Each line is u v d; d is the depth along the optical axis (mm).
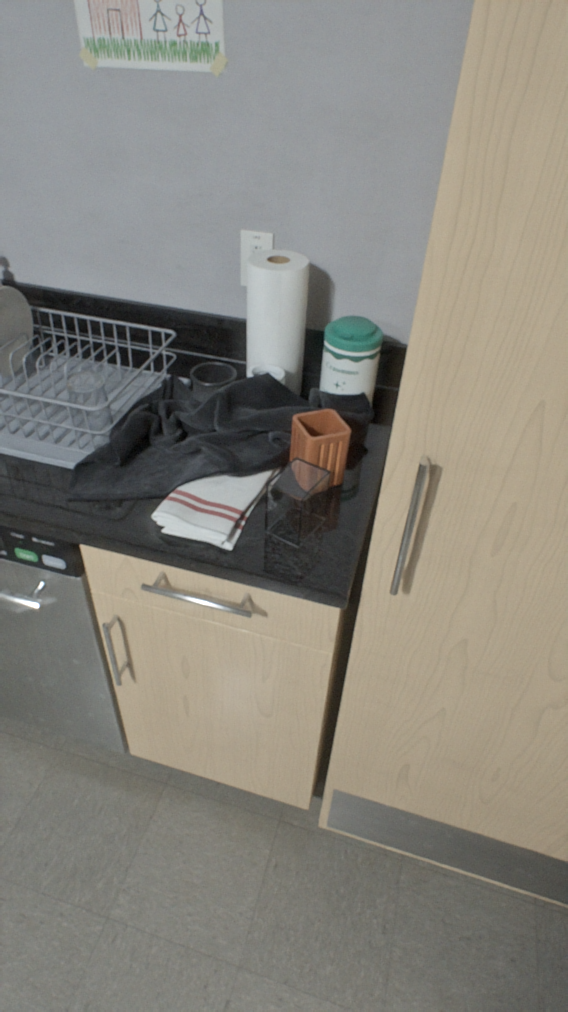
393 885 1414
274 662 1096
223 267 1306
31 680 1400
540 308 606
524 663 929
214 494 1019
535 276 589
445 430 720
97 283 1417
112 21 1083
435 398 698
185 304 1386
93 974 1270
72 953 1296
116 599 1113
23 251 1420
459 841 1334
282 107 1091
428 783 1224
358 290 1255
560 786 1101
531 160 533
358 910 1374
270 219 1217
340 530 990
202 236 1277
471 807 1234
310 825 1507
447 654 966
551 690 950
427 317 643
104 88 1155
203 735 1346
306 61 1039
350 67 1027
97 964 1283
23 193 1331
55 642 1260
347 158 1111
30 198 1334
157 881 1402
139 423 1099
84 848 1449
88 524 979
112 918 1345
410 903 1388
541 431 687
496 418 692
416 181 1103
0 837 1461
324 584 900
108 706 1373
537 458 709
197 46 1069
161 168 1215
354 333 1095
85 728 1480
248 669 1133
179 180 1220
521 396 668
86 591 1127
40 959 1286
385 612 947
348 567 928
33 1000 1236
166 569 1017
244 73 1075
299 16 1004
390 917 1366
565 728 997
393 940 1334
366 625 978
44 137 1243
